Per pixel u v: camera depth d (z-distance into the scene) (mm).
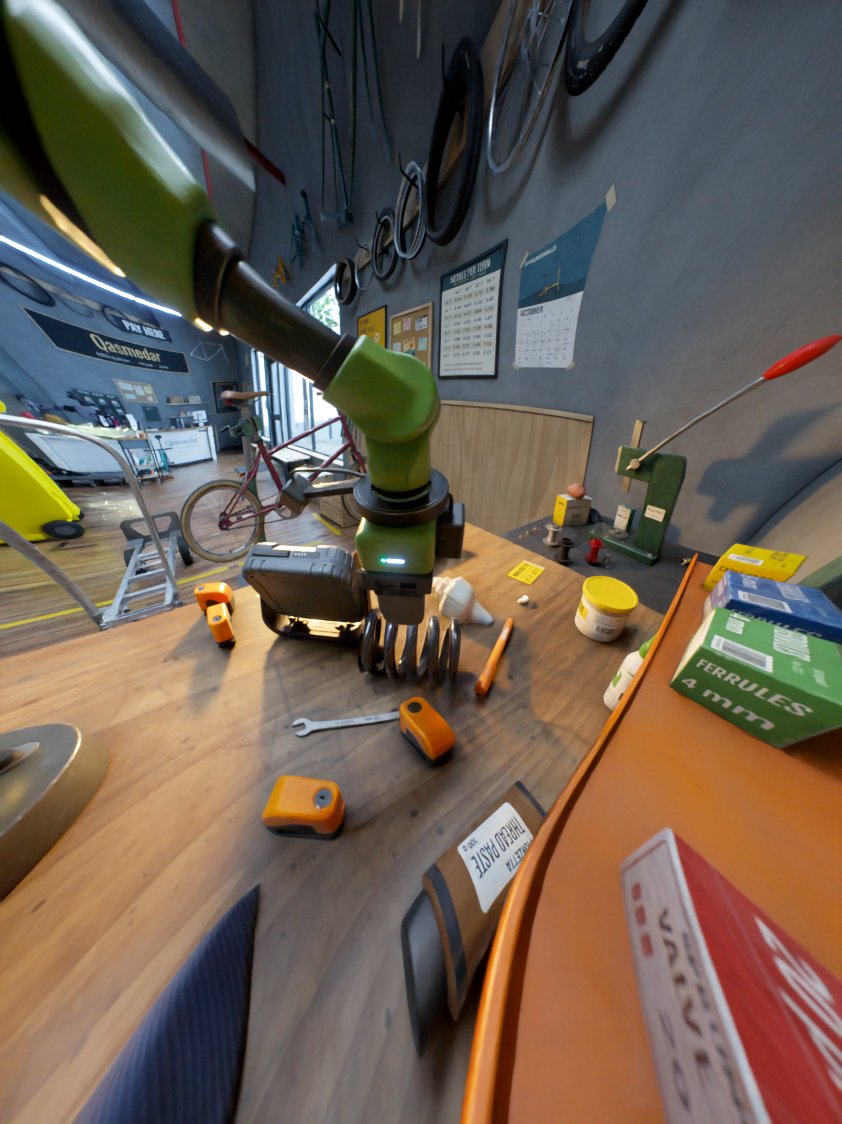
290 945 186
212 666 386
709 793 149
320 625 490
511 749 299
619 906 116
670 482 799
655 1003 99
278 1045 172
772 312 860
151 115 3307
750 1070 78
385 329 2294
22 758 246
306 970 181
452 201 1514
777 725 169
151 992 186
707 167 920
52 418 5396
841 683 165
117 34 2087
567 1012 102
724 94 912
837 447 838
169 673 364
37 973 200
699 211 927
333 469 230
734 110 900
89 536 2827
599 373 1203
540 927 110
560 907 113
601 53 1017
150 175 98
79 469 5650
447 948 164
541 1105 95
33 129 95
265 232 3768
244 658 409
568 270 1169
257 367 6638
